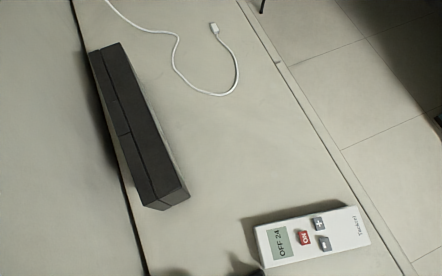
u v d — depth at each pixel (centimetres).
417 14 169.5
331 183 39.5
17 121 20.8
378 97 145.6
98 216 28.8
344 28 164.6
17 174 18.4
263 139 42.2
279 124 43.2
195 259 35.4
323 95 145.9
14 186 17.6
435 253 115.3
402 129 138.2
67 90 34.5
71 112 32.9
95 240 26.0
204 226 37.0
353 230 34.9
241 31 50.8
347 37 161.9
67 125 30.1
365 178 128.0
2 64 21.9
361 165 130.5
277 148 41.6
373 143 135.1
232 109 44.2
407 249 115.9
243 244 36.2
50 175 22.5
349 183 39.8
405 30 164.3
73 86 37.5
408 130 138.0
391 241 36.7
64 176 24.8
